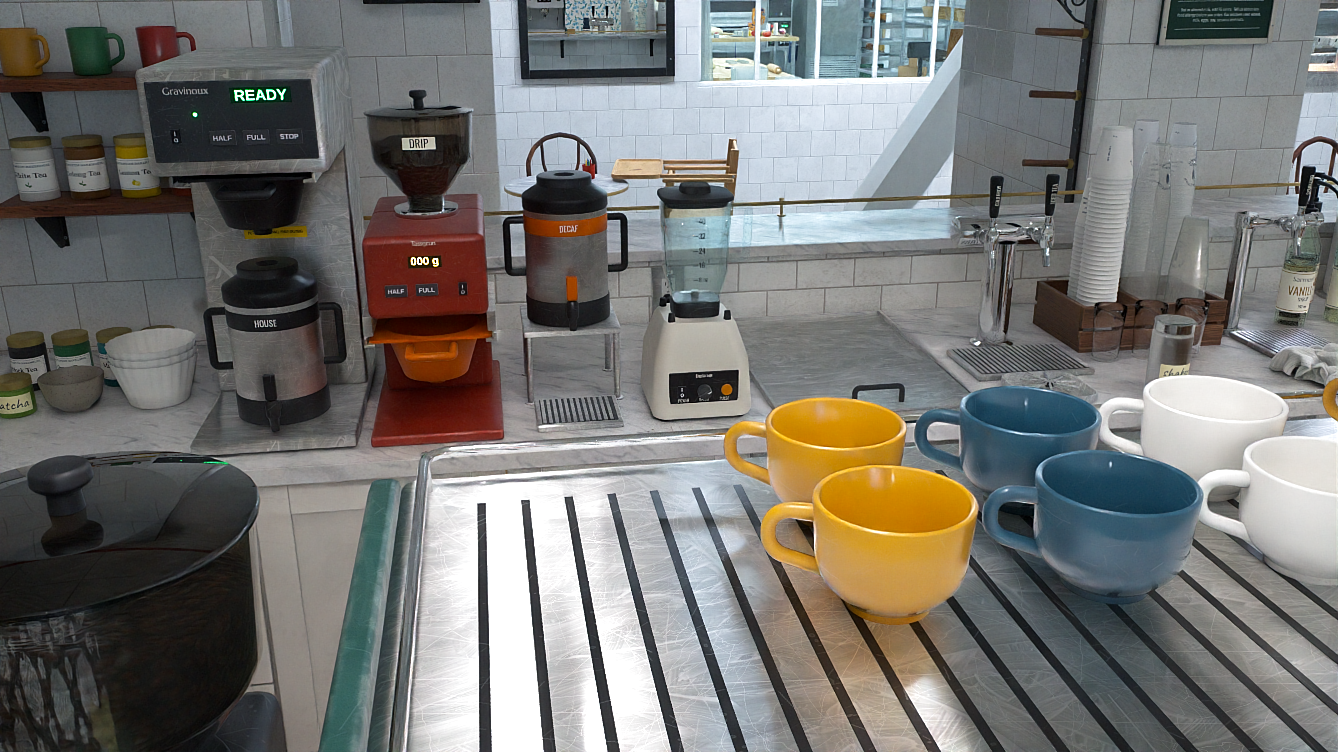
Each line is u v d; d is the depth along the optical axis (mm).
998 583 699
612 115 6911
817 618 663
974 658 625
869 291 3017
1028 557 729
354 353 2422
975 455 773
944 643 639
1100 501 724
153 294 2740
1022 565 719
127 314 2746
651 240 2972
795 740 560
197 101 1959
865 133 7186
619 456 2218
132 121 2604
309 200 2303
